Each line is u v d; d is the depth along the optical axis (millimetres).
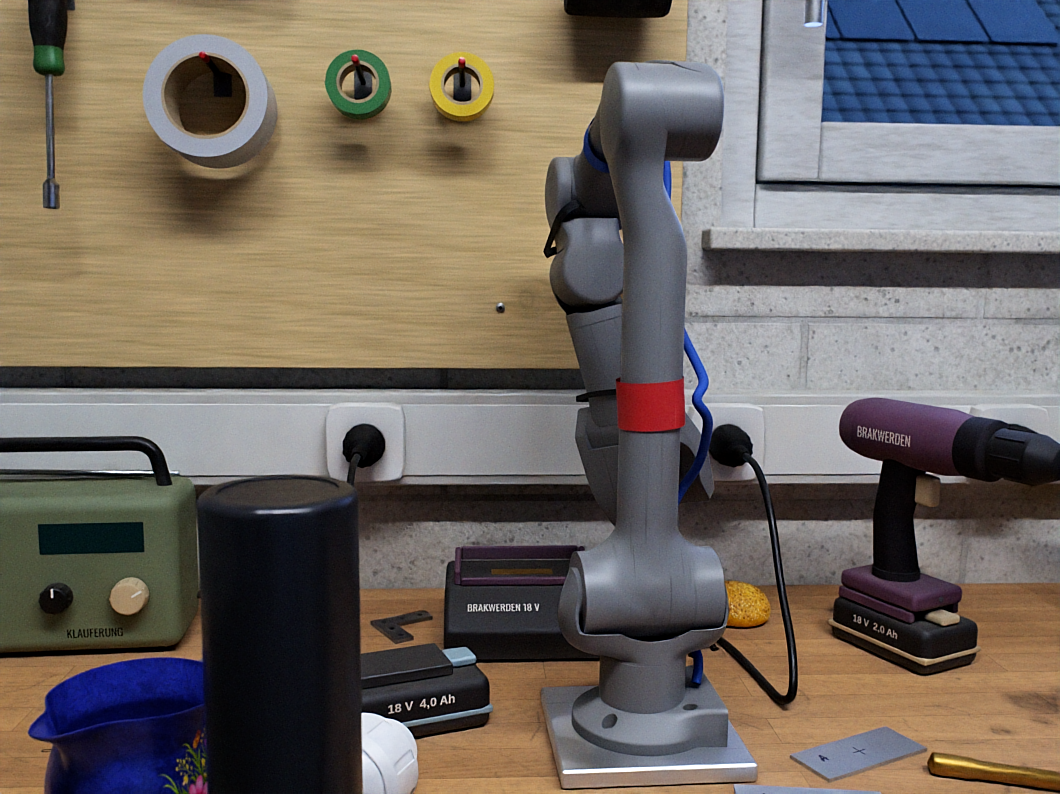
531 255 1043
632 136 668
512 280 1045
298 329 1039
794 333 1107
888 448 916
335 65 957
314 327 1040
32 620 899
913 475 919
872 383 1120
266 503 442
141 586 898
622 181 687
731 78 1124
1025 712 821
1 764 719
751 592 1011
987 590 1129
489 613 919
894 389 1123
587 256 880
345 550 454
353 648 466
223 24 993
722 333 1102
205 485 1050
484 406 1054
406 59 1008
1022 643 971
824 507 1137
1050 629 1009
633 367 708
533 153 1028
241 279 1028
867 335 1112
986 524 1151
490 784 699
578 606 721
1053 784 693
